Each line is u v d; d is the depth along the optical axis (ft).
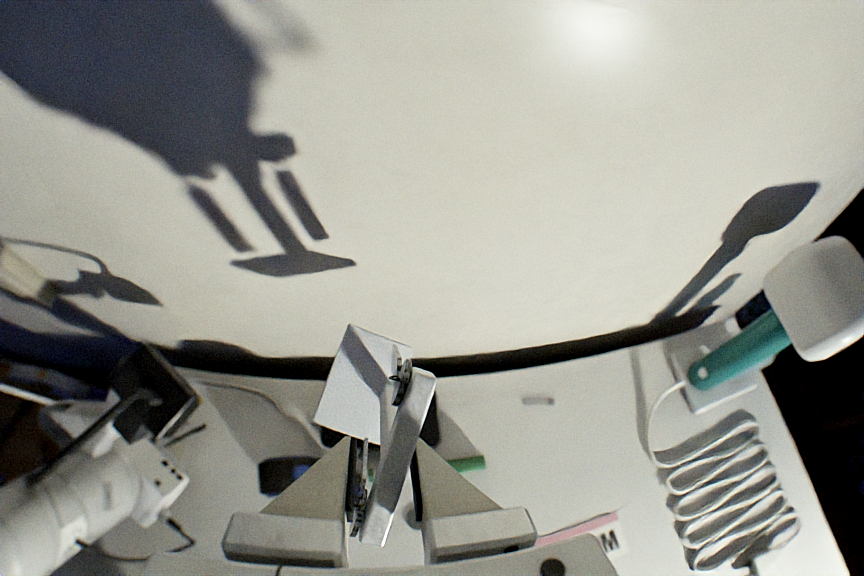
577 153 0.636
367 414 0.540
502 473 0.961
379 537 0.237
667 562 0.714
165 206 0.526
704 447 1.030
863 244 5.516
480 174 0.628
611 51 0.503
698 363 1.219
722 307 1.674
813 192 0.987
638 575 0.687
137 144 0.422
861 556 1.620
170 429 0.495
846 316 0.628
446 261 0.803
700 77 0.564
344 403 0.533
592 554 0.181
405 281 0.838
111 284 0.670
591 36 0.480
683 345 1.399
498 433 1.073
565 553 0.182
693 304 1.467
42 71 0.278
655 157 0.685
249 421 0.906
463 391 1.180
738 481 0.920
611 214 0.792
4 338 0.906
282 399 1.008
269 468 0.688
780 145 0.751
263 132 0.477
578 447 1.053
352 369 0.567
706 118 0.636
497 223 0.735
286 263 0.714
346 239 0.688
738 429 1.089
